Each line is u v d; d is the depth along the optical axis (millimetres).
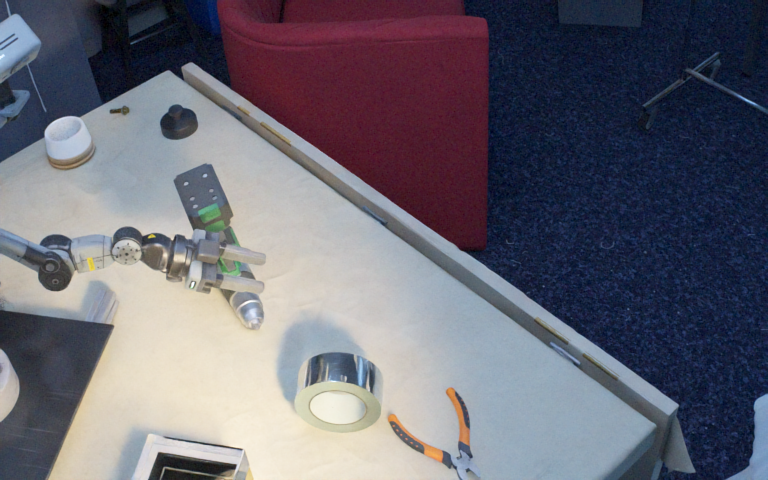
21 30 1322
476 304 1528
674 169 2971
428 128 2448
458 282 1565
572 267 2705
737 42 3463
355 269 1600
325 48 2282
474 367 1440
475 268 1598
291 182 1766
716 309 2554
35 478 1294
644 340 2500
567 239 2784
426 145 2486
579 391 1393
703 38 3490
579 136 3113
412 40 2266
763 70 3328
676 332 2509
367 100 2388
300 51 2289
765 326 2496
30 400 1395
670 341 2490
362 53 2290
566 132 3131
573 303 2610
